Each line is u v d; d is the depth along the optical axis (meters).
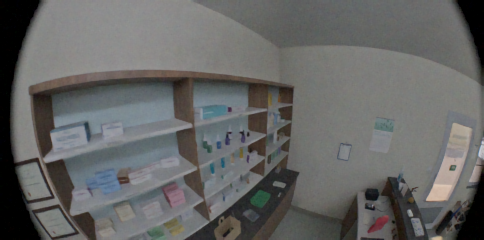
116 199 0.319
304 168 1.893
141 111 0.580
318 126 1.696
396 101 0.990
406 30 0.431
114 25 0.351
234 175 1.008
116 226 0.332
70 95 0.234
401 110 0.954
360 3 0.476
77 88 0.246
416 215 0.347
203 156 0.804
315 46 1.525
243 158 1.294
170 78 0.544
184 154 0.749
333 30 0.995
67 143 0.179
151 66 0.598
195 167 0.673
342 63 1.363
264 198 1.401
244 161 1.235
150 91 0.608
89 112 0.337
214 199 1.013
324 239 1.326
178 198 0.638
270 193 1.489
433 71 0.495
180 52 0.727
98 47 0.320
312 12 0.784
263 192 1.450
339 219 1.553
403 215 0.462
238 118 1.259
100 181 0.301
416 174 0.772
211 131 1.015
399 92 0.944
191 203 0.674
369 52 1.108
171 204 0.602
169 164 0.642
